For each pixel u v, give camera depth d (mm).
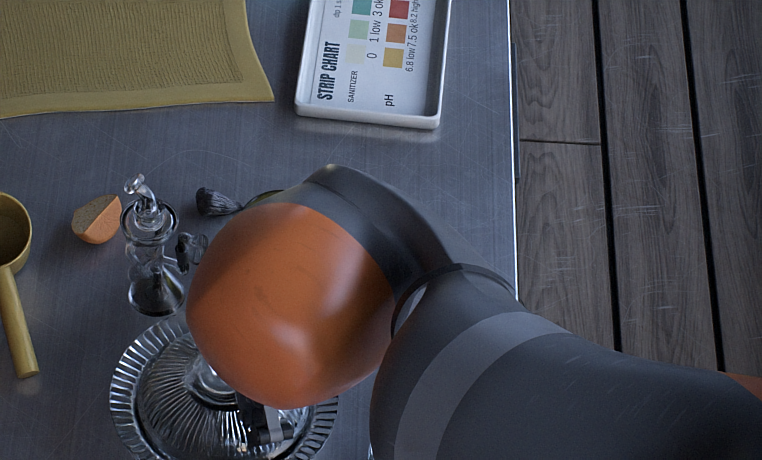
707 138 3198
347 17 2077
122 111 1992
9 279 1803
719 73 3287
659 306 2988
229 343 1239
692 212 3102
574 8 3368
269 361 1231
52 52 2033
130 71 2021
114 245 1888
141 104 1992
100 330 1827
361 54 2046
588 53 3305
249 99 2002
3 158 1949
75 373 1797
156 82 2012
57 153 1956
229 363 1252
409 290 1208
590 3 3377
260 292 1228
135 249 1886
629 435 1074
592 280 3014
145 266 1874
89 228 1864
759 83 3276
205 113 1995
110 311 1841
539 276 3015
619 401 1084
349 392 1795
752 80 3280
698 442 1055
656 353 2935
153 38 2050
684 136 3199
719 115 3230
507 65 2049
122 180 1937
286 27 2072
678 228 3082
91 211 1885
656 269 3031
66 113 1988
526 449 1089
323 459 1750
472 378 1117
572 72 3277
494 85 2032
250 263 1238
